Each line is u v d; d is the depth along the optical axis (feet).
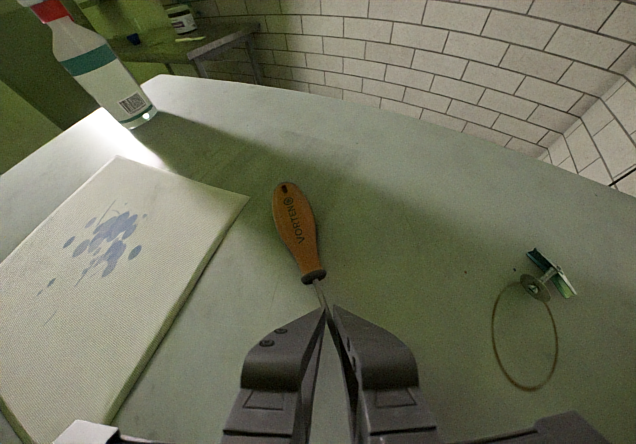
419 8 2.016
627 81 1.493
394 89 2.996
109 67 0.716
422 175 0.676
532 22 1.647
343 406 0.356
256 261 0.527
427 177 0.671
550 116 2.208
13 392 0.333
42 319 0.429
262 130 0.841
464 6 1.818
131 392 0.358
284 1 2.527
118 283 0.490
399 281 0.490
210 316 0.452
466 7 1.817
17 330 0.409
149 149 0.823
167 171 0.728
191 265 0.519
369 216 0.593
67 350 0.393
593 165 1.698
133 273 0.507
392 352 0.199
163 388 0.366
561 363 0.366
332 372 0.390
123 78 0.783
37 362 0.372
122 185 0.701
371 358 0.192
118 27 4.203
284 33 2.942
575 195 0.622
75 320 0.433
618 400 0.314
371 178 0.671
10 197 0.710
